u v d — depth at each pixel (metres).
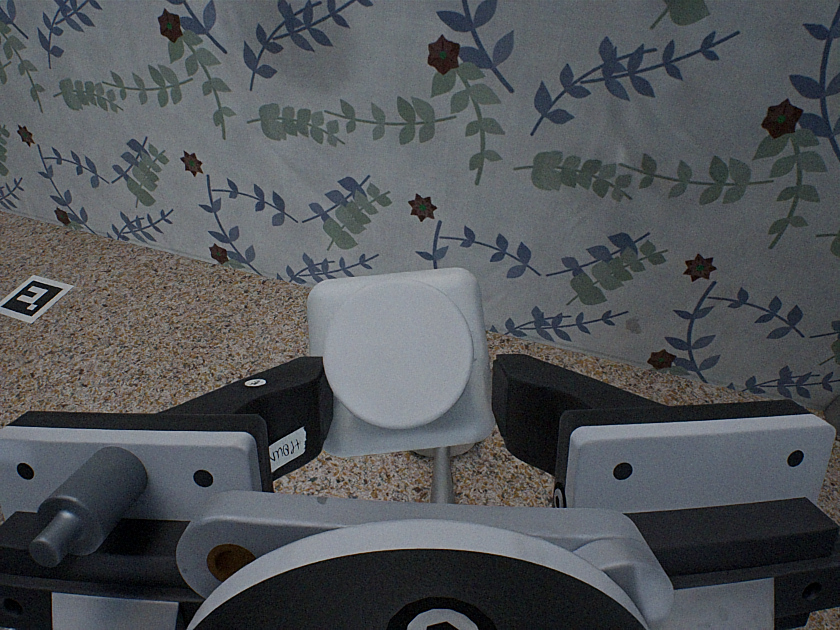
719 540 0.066
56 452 0.068
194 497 0.071
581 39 0.418
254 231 0.669
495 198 0.539
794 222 0.458
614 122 0.454
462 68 0.463
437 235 0.590
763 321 0.536
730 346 0.569
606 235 0.529
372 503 0.056
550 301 0.604
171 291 0.680
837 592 0.067
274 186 0.612
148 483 0.070
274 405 0.115
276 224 0.650
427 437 0.146
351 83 0.502
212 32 0.505
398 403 0.116
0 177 0.755
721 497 0.073
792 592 0.067
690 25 0.386
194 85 0.552
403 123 0.514
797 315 0.518
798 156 0.421
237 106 0.555
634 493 0.073
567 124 0.468
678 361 0.605
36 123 0.657
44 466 0.069
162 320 0.637
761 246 0.484
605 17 0.401
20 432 0.070
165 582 0.065
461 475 0.500
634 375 0.617
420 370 0.118
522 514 0.056
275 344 0.619
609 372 0.618
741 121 0.419
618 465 0.071
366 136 0.535
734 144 0.433
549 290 0.594
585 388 0.116
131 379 0.561
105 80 0.580
